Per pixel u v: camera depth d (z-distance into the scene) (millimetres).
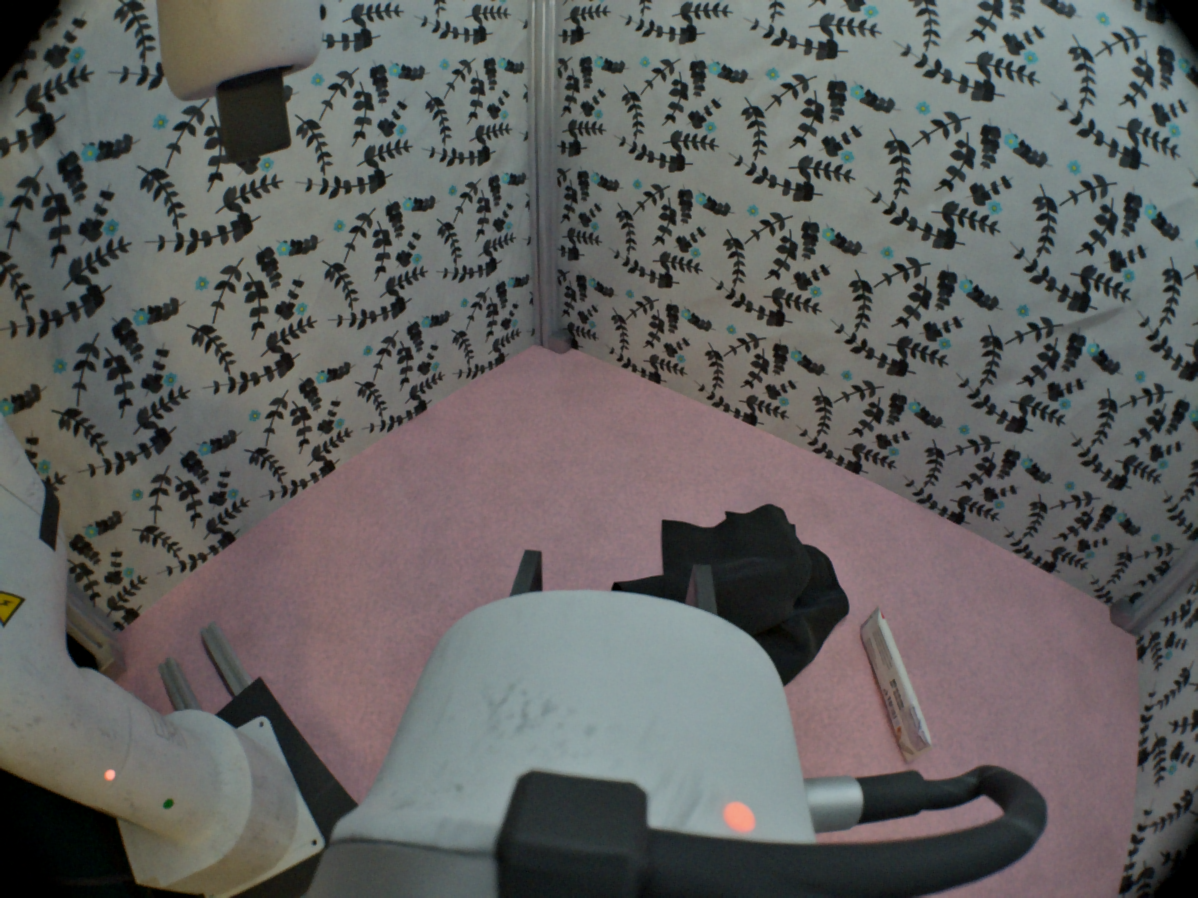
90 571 321
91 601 326
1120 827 214
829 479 604
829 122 404
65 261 224
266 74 92
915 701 339
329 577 464
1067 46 207
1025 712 346
